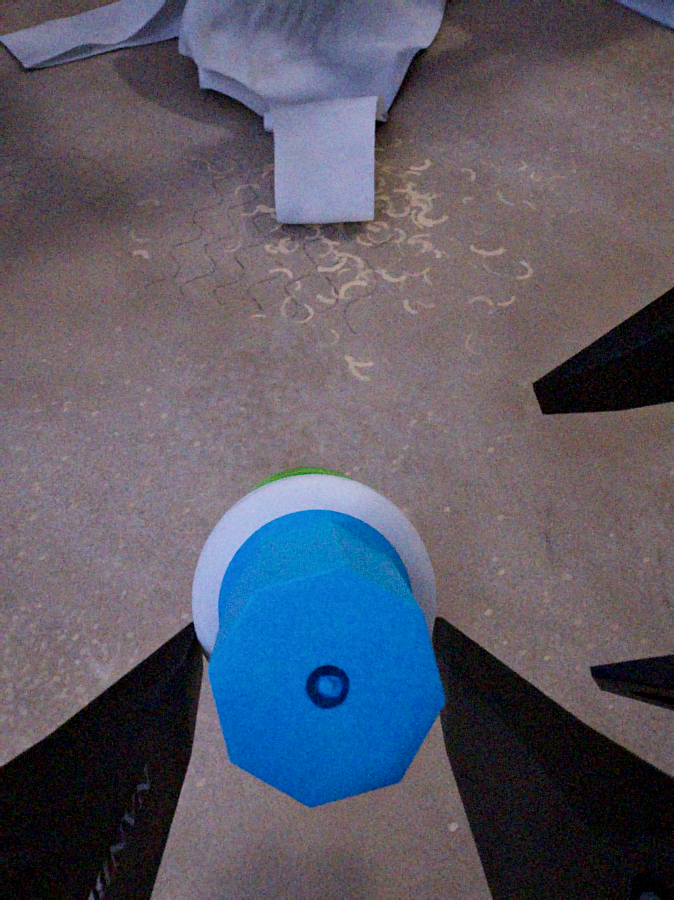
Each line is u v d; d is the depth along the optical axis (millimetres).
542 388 138
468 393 310
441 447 292
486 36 508
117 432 293
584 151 424
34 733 223
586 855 68
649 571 261
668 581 259
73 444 289
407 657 73
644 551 266
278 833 208
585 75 477
